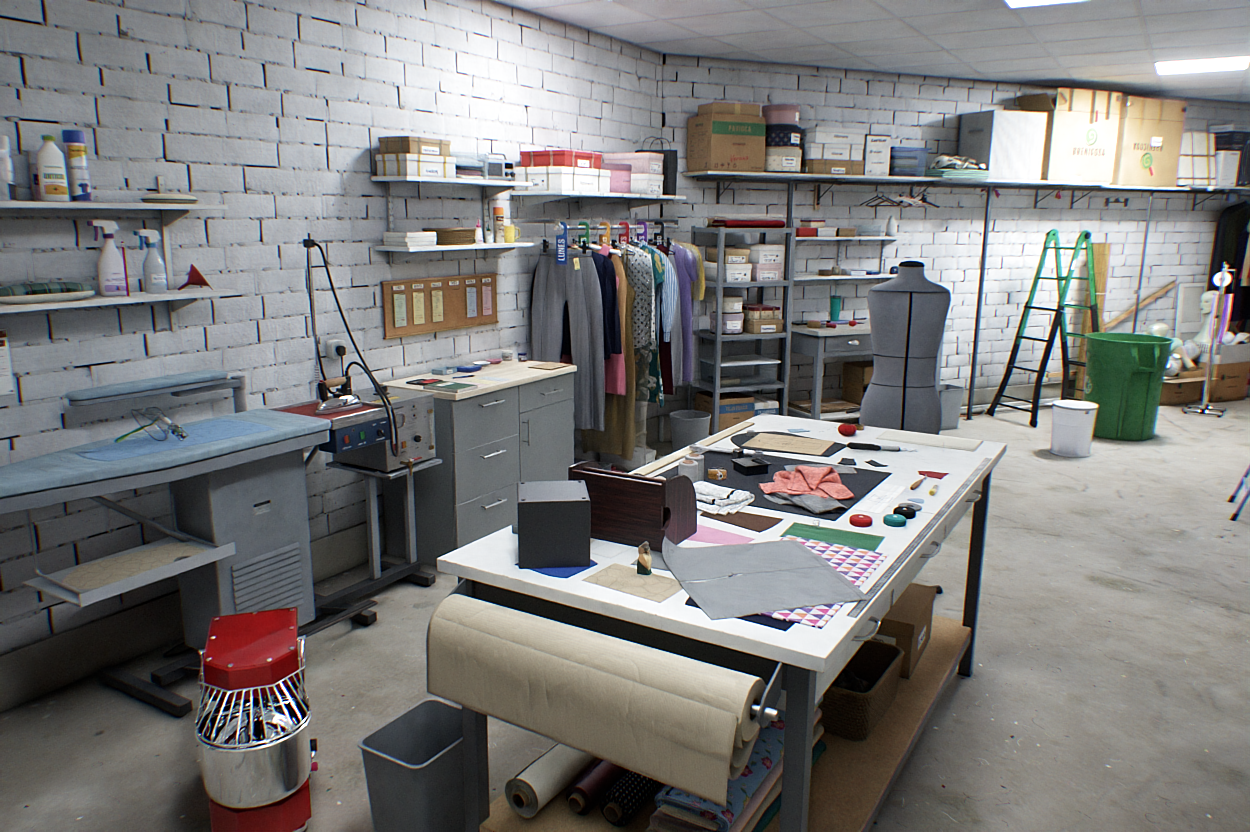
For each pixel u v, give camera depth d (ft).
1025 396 27.906
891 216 24.345
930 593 10.745
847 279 24.107
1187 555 15.722
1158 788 9.280
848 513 8.344
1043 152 25.188
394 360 15.175
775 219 21.820
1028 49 20.443
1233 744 10.069
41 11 10.029
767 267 21.879
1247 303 29.806
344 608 12.418
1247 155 28.684
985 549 15.927
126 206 10.409
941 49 20.513
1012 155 24.459
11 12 9.781
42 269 10.365
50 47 10.151
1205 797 9.141
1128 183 26.459
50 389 10.587
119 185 10.986
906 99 24.250
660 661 5.867
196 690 11.023
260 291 12.825
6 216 9.975
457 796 8.146
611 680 5.931
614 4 16.408
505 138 16.917
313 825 8.614
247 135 12.362
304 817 8.460
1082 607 13.584
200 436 10.716
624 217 20.757
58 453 9.921
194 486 10.794
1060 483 19.932
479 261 16.704
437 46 15.252
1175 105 26.592
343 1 13.446
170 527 12.080
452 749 7.956
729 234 22.986
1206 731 10.320
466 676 6.560
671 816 7.016
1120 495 19.103
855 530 7.894
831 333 22.211
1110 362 23.567
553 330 17.576
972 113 24.595
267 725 8.762
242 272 12.549
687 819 6.837
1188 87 26.120
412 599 13.670
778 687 5.759
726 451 10.321
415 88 14.861
